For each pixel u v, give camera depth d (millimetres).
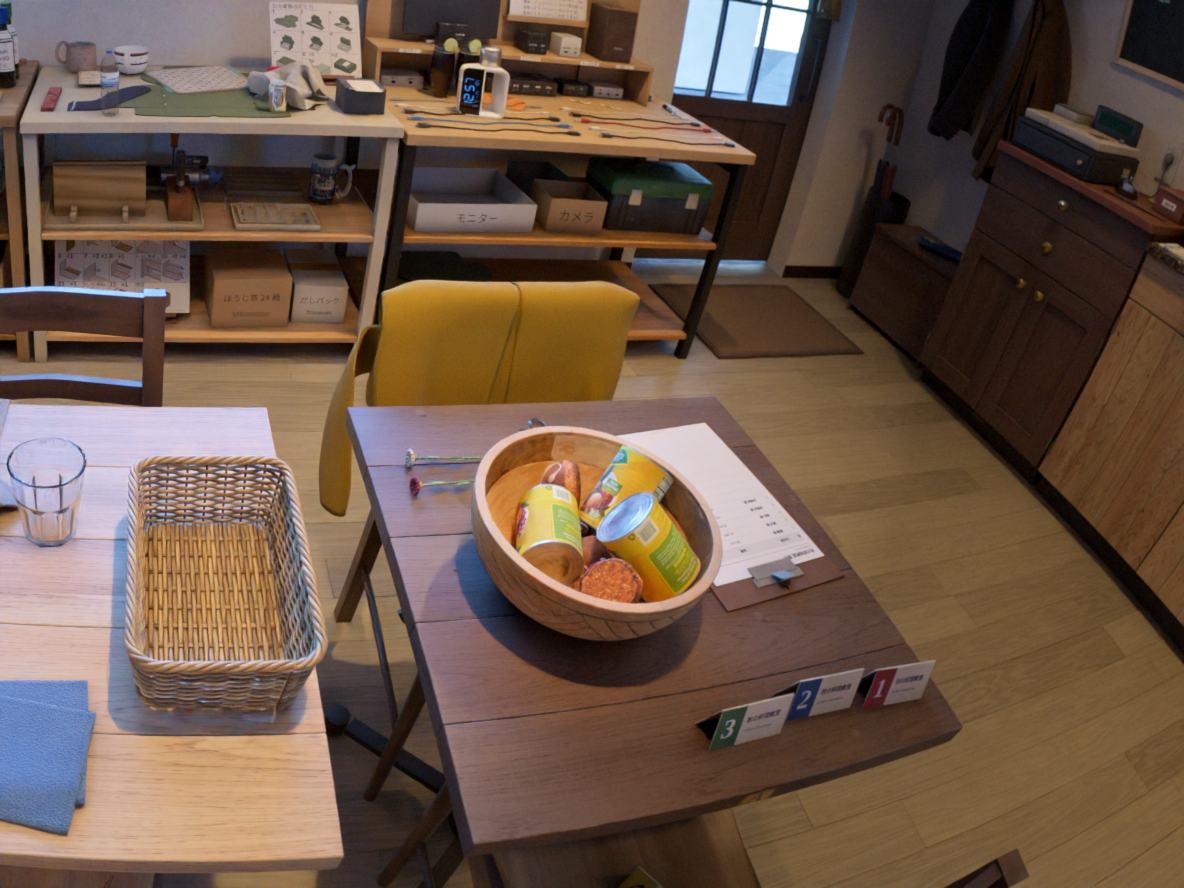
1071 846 662
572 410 1085
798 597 715
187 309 2558
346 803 1251
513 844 568
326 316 2494
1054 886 624
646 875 654
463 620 790
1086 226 1297
